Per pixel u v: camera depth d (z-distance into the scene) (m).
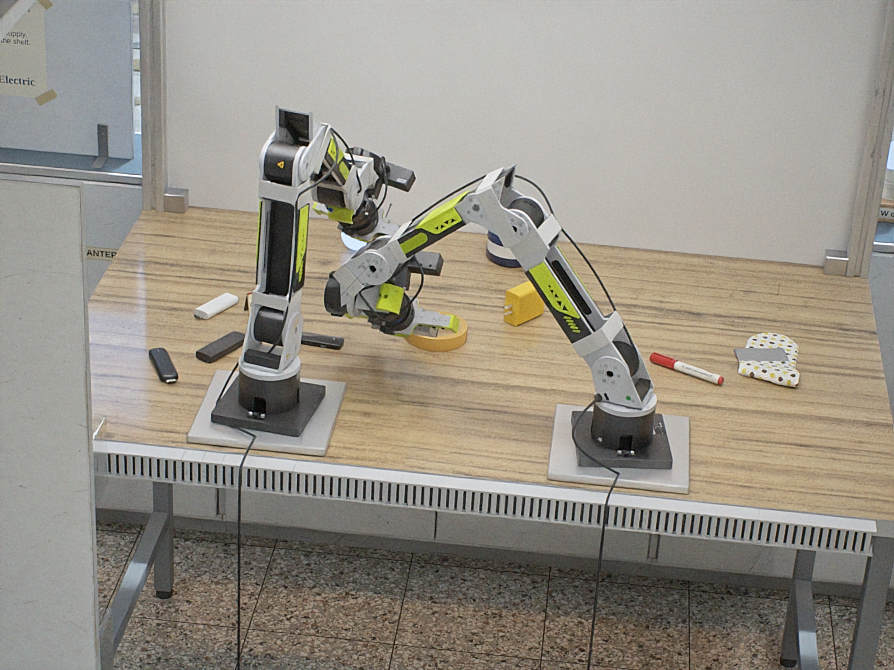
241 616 4.133
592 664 4.052
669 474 2.998
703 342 3.409
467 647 4.080
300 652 4.036
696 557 4.227
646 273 3.636
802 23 3.494
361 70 3.625
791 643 4.049
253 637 4.072
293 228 2.986
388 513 4.255
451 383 3.237
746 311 3.522
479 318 3.444
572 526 4.223
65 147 4.033
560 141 3.647
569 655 4.075
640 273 3.634
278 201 2.966
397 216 3.753
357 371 3.256
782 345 3.402
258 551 4.344
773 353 3.363
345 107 3.662
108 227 4.006
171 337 3.325
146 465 3.008
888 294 3.900
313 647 4.053
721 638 4.154
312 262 3.603
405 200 3.736
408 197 3.732
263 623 4.116
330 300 3.114
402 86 3.631
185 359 3.261
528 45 3.568
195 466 2.999
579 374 3.286
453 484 2.973
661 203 3.681
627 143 3.634
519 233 2.938
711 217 3.683
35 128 4.020
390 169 3.312
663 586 4.309
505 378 3.261
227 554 4.328
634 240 3.722
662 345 3.392
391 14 3.570
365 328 3.389
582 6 3.524
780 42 3.515
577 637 4.130
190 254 3.605
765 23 3.502
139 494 4.298
